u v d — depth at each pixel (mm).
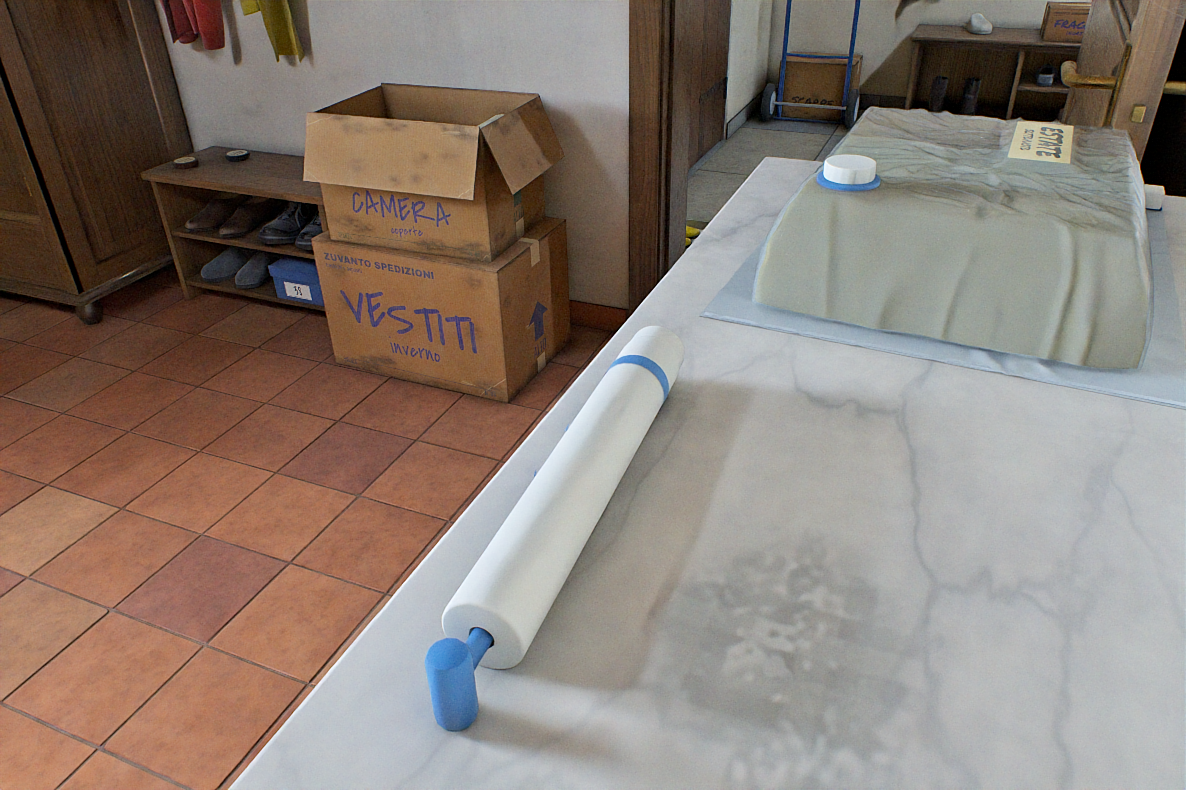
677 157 2563
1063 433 598
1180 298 769
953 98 4820
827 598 472
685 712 412
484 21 2445
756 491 552
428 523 2006
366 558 1911
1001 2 4523
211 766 1480
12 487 2158
